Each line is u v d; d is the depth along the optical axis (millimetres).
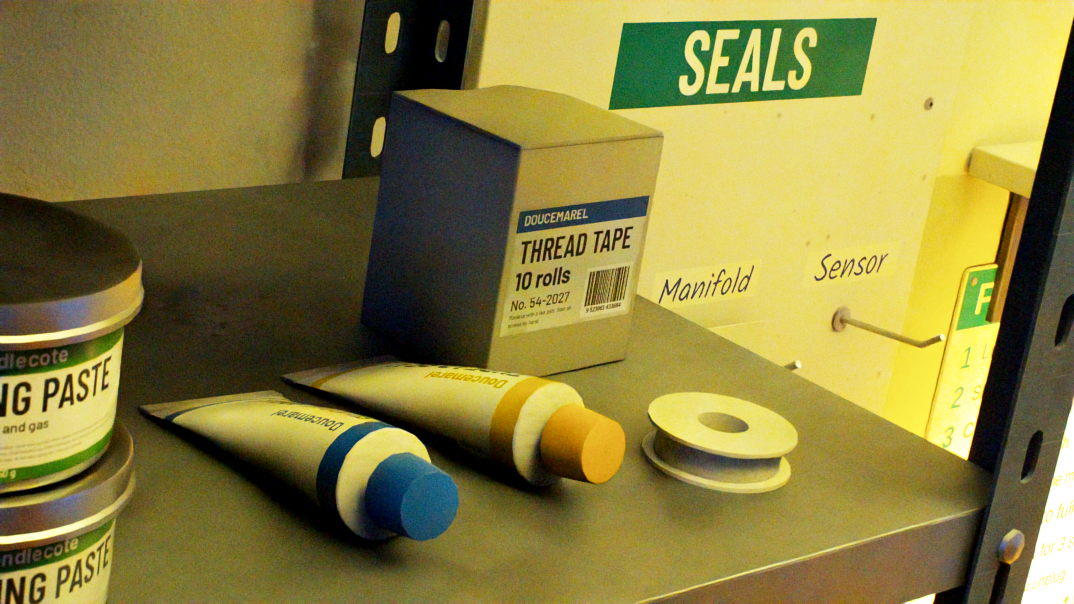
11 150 882
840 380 1277
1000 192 1381
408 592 595
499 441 669
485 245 740
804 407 786
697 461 702
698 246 1147
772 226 1183
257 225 886
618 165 761
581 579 620
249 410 661
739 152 1143
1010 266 1400
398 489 598
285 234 881
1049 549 1578
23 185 891
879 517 699
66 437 505
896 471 740
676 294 1148
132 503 620
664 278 1136
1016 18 1327
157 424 677
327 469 614
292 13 954
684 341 834
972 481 743
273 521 624
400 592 594
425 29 973
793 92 1155
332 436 621
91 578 528
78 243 528
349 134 969
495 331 744
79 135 901
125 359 724
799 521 686
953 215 1354
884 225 1253
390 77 973
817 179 1196
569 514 662
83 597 527
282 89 964
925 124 1246
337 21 972
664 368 801
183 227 868
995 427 754
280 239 874
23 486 501
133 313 513
